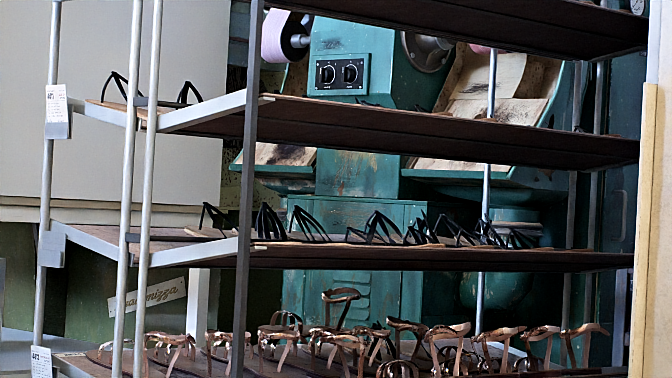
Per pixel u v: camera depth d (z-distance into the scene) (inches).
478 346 130.53
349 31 159.38
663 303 61.54
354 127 96.21
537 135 104.69
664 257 61.62
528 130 102.28
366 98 157.33
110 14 169.94
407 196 157.23
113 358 93.17
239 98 85.84
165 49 176.61
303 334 112.47
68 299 222.31
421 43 156.59
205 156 182.26
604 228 159.92
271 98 84.87
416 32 111.49
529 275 153.55
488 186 133.72
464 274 157.42
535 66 158.45
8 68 159.33
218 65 183.45
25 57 160.99
